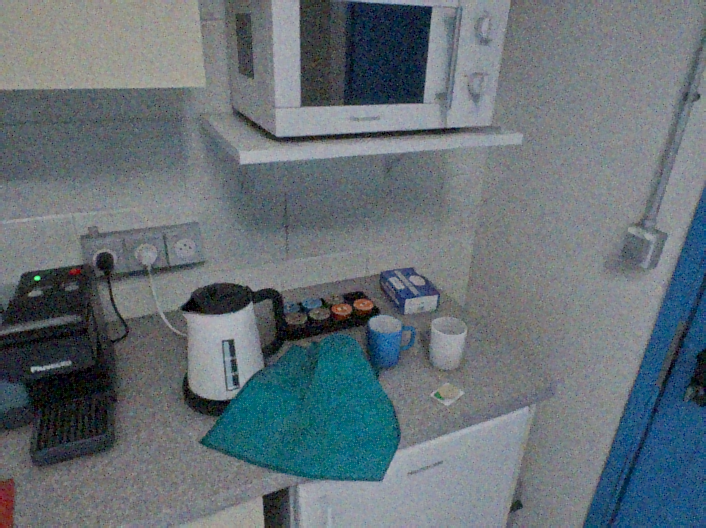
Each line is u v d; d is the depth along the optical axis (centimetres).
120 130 108.2
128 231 115.9
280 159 84.2
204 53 108.8
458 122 98.6
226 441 90.0
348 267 148.8
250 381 96.7
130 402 98.7
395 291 134.2
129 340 117.7
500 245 153.8
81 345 79.8
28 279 94.3
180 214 121.2
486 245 160.0
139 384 103.6
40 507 77.0
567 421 139.5
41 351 77.5
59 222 110.6
